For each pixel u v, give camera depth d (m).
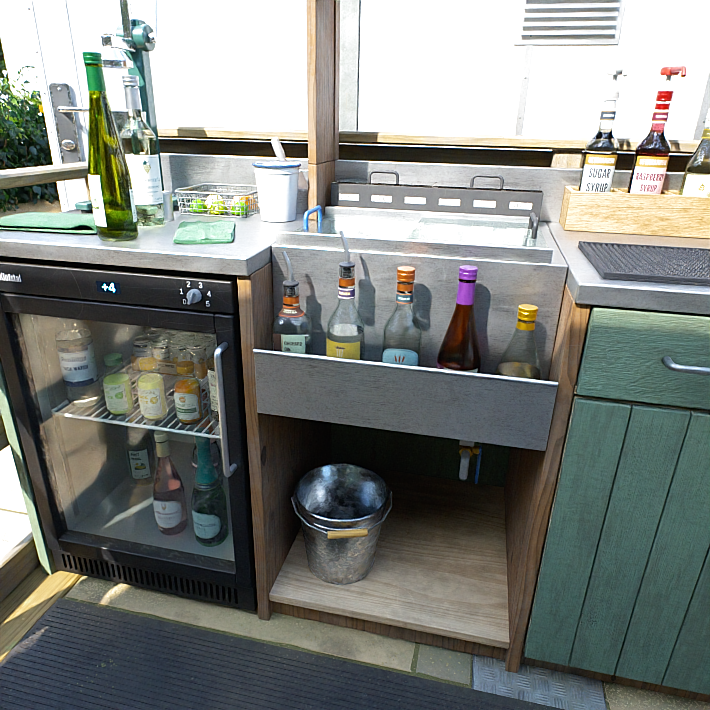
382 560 1.443
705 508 0.981
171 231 1.202
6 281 1.143
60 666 1.233
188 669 1.233
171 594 1.434
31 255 1.093
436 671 1.250
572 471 1.012
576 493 1.027
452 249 1.026
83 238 1.116
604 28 1.731
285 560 1.436
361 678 1.223
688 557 1.026
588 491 1.020
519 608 1.172
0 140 9.562
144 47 1.375
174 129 1.574
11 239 1.094
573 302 0.909
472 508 1.644
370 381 1.034
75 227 1.169
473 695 1.192
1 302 1.166
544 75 1.818
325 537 1.289
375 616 1.285
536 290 1.015
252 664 1.249
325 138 1.364
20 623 1.341
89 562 1.436
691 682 1.133
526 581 1.141
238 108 1.979
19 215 1.214
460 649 1.292
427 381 1.008
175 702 1.163
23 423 1.284
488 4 1.778
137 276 1.069
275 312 1.150
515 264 1.005
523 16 1.757
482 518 1.604
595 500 1.024
